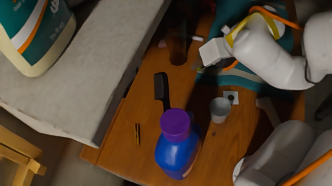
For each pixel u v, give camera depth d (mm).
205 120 664
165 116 396
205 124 657
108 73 221
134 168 614
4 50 186
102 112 198
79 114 200
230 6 928
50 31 218
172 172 458
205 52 518
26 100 220
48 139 510
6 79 247
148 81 770
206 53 516
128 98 744
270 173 272
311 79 266
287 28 817
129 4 283
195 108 690
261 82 700
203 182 566
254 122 636
